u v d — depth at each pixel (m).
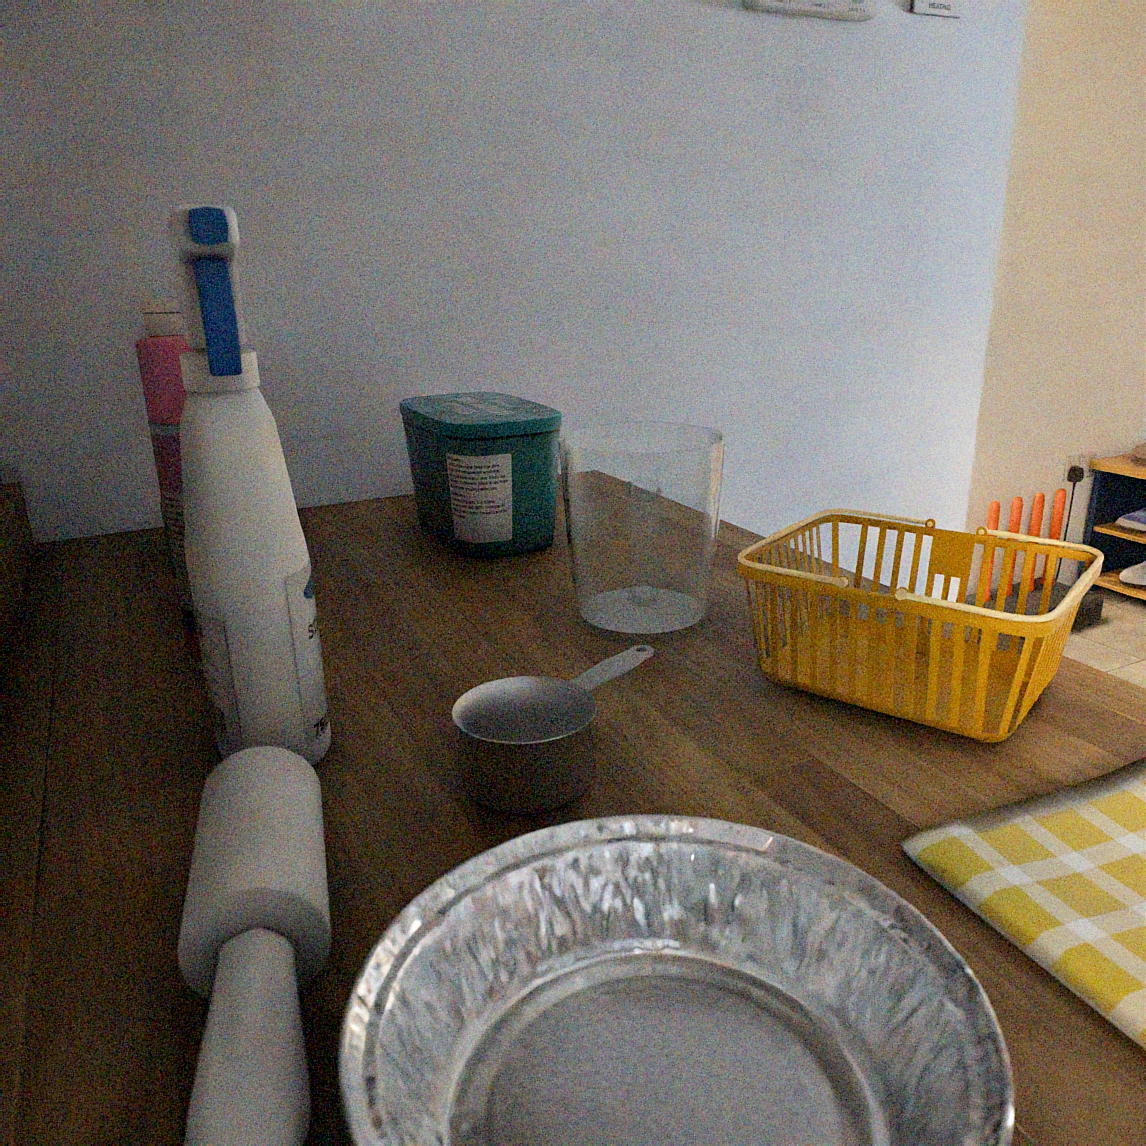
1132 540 3.048
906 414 1.359
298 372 0.957
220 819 0.351
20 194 0.810
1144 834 0.394
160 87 0.834
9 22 0.774
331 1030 0.313
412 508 0.967
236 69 0.856
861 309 1.266
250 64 0.860
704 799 0.440
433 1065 0.285
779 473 1.282
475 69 0.951
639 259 1.095
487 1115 0.278
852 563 1.395
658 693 0.547
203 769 0.476
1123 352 3.049
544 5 0.964
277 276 0.922
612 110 1.029
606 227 1.065
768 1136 0.270
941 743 0.485
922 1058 0.270
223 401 0.431
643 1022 0.311
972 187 1.293
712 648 0.608
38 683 0.579
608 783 0.455
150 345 0.525
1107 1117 0.275
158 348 0.523
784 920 0.328
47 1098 0.289
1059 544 0.538
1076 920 0.340
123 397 0.891
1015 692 0.453
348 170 0.924
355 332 0.971
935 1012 0.271
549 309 1.062
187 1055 0.304
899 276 1.279
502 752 0.418
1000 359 2.800
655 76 1.040
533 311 1.054
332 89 0.897
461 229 0.991
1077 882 0.364
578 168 1.030
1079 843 0.389
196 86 0.846
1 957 0.349
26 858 0.407
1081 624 2.917
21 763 0.486
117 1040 0.310
